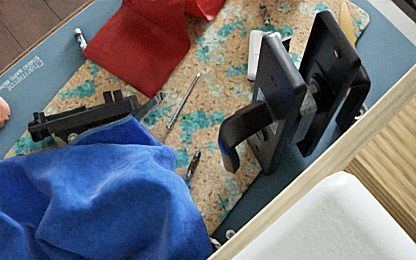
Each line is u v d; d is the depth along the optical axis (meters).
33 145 0.631
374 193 0.234
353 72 0.414
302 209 0.085
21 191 0.609
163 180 0.555
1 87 0.656
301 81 0.398
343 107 0.559
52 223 0.551
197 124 0.637
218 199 0.611
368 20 0.677
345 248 0.082
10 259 0.554
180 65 0.659
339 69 0.448
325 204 0.085
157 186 0.551
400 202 0.220
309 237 0.083
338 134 0.636
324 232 0.083
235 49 0.665
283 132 0.476
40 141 0.632
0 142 0.635
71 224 0.553
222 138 0.489
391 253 0.082
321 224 0.084
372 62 0.663
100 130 0.595
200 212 0.607
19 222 0.596
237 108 0.643
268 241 0.084
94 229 0.555
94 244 0.556
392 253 0.082
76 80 0.655
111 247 0.558
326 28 0.437
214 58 0.662
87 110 0.597
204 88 0.650
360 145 0.258
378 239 0.083
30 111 0.647
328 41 0.444
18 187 0.608
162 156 0.587
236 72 0.656
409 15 0.780
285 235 0.083
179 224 0.543
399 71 0.660
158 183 0.551
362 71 0.500
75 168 0.576
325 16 0.414
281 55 0.404
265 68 0.439
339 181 0.087
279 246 0.083
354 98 0.532
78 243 0.555
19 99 0.652
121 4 0.689
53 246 0.565
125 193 0.554
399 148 0.227
